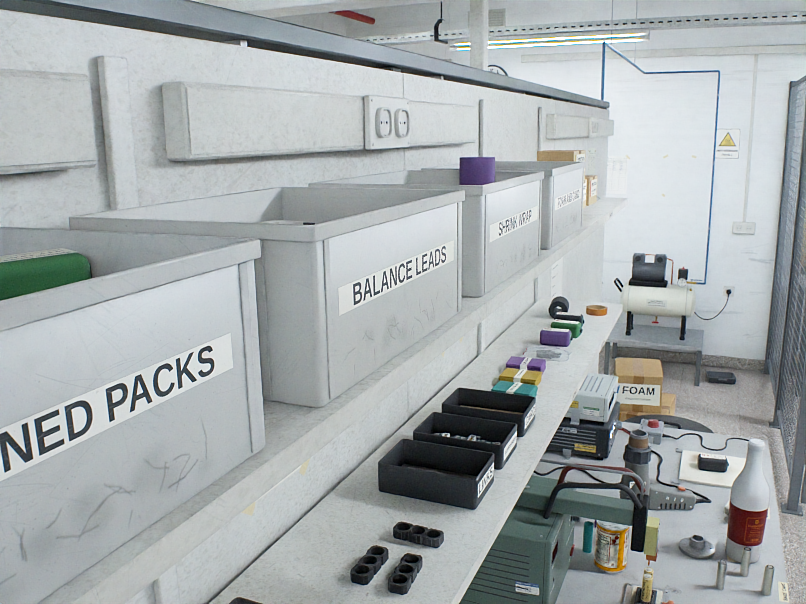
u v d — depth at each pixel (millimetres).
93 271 510
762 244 5384
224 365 430
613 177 5719
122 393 354
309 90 997
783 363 4384
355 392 582
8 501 297
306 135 940
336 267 550
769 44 5079
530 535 1353
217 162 826
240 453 452
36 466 310
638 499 1376
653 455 2127
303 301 530
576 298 3129
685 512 1800
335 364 560
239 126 807
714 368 5652
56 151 583
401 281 666
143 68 707
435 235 739
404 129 1190
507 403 1409
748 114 5234
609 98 5604
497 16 5800
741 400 4967
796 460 3426
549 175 1230
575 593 1492
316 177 1034
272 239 528
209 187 817
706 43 5244
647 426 2239
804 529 3324
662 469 2037
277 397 559
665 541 1674
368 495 1108
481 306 866
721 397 5033
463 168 1117
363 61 1171
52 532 320
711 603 1442
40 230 523
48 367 312
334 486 1158
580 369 1679
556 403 1472
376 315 623
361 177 1096
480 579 1406
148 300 367
